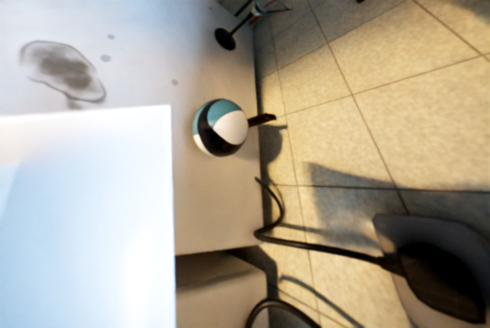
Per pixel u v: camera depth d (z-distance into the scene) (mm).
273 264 292
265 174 380
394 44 286
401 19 294
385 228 183
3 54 179
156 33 325
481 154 180
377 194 228
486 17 217
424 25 265
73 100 199
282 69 479
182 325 174
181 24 383
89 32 245
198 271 237
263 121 328
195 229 219
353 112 292
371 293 199
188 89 314
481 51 209
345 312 208
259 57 599
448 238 152
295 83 421
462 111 201
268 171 377
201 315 186
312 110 354
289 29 530
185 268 242
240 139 235
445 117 210
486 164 175
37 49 198
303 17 501
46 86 189
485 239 160
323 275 237
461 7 240
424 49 253
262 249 317
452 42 232
